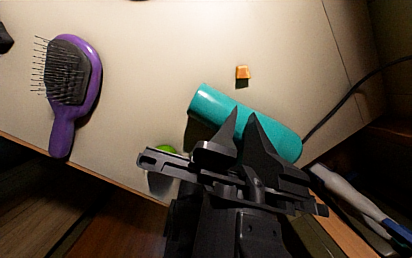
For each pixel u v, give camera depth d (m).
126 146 0.228
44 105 0.183
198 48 0.169
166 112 0.206
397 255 0.381
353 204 0.275
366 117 0.251
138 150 0.234
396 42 0.174
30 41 0.149
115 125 0.208
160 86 0.187
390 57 0.190
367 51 0.193
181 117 0.212
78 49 0.142
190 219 0.165
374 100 0.235
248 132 0.133
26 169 0.966
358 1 0.163
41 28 0.145
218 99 0.151
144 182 0.273
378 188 0.458
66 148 0.204
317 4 0.160
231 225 0.060
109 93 0.184
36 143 0.208
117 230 0.837
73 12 0.142
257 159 0.109
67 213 0.959
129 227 0.898
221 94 0.159
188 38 0.163
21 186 0.892
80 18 0.145
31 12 0.138
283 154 0.165
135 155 0.239
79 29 0.149
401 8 0.149
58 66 0.140
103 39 0.155
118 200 0.963
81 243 0.686
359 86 0.218
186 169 0.087
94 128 0.206
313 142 0.268
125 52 0.163
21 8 0.136
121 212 0.924
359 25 0.175
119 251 0.776
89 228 0.747
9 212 0.783
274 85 0.203
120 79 0.177
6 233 0.729
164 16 0.151
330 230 0.217
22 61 0.157
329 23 0.171
